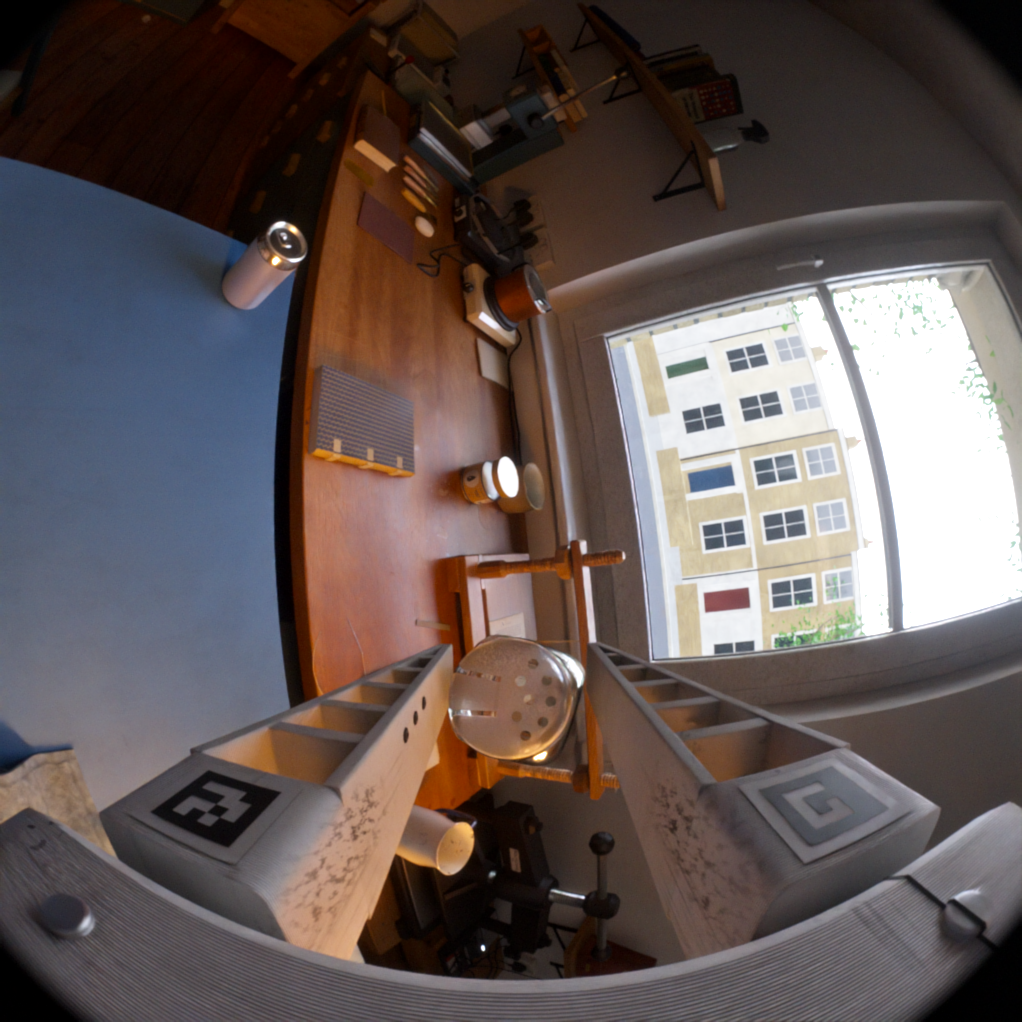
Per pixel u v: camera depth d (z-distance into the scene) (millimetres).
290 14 951
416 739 87
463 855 467
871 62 430
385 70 989
